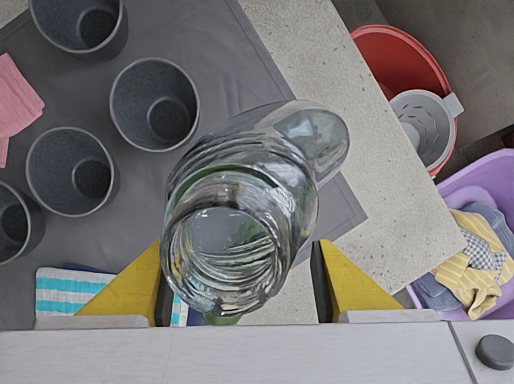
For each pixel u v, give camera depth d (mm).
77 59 507
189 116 514
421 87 1139
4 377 62
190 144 526
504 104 990
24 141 520
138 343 67
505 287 1384
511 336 73
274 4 504
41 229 501
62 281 531
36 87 510
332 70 518
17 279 548
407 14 1131
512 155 1124
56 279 531
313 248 124
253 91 518
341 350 69
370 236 553
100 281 533
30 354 65
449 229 554
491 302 1344
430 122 1100
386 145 534
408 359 68
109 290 102
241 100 520
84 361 64
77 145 495
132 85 471
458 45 1016
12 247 527
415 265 561
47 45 503
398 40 1044
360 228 551
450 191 1285
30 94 505
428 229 553
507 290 1386
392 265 560
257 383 64
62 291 532
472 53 987
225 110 521
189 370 64
